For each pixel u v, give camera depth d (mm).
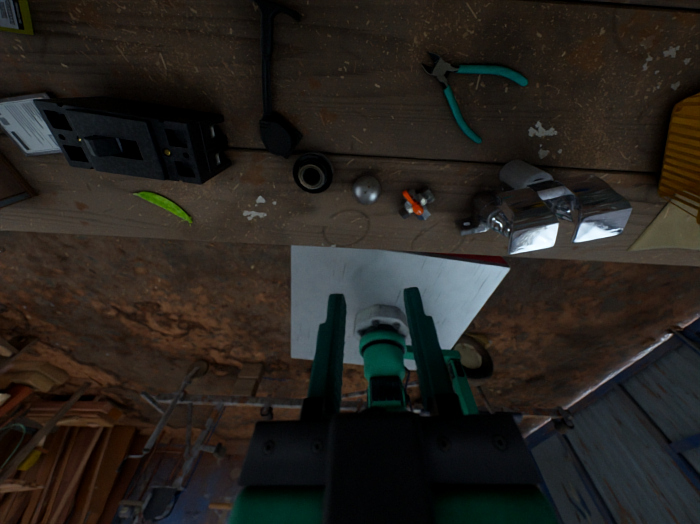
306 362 2360
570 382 2521
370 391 537
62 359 2367
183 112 283
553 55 266
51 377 2422
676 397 1950
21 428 3066
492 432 88
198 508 3436
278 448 93
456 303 679
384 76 280
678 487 1906
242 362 2380
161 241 1501
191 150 257
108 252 1561
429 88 286
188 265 1618
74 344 2231
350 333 774
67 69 280
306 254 581
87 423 2857
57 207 390
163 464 3800
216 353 2273
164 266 1627
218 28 257
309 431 96
